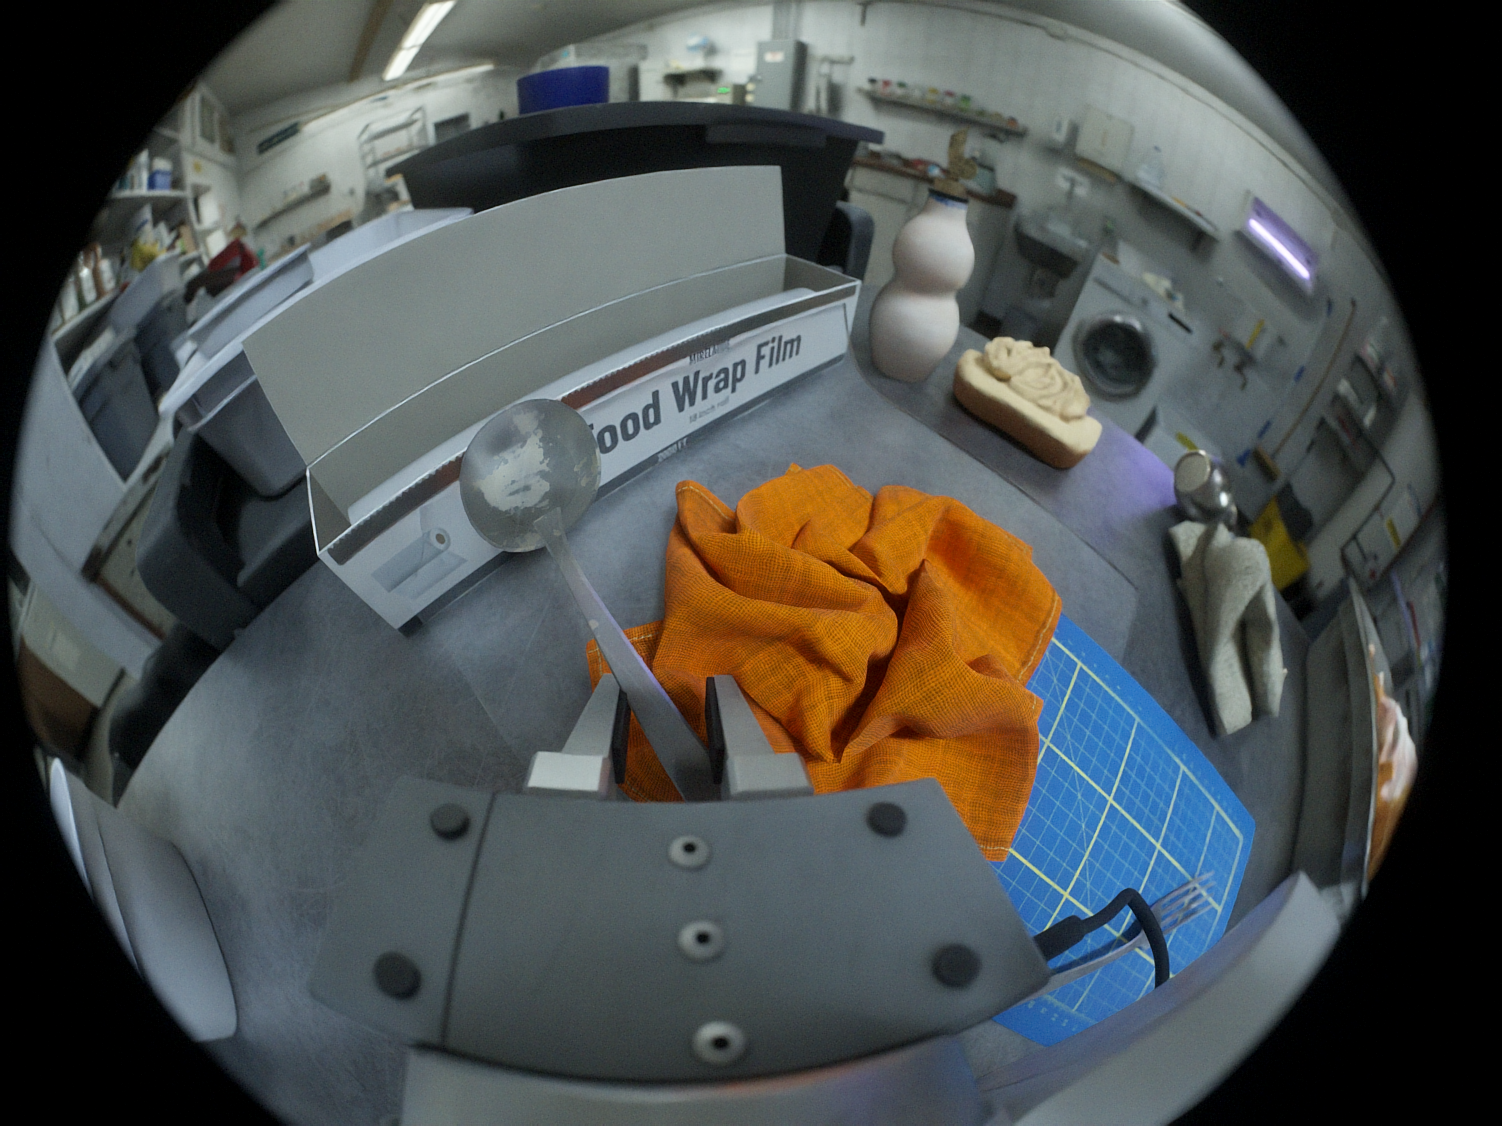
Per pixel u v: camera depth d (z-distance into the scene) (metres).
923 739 0.151
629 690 0.106
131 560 0.323
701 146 0.207
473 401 0.191
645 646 0.170
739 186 0.218
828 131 0.230
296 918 0.080
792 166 0.266
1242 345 1.000
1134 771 0.135
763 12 1.410
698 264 0.237
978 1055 0.072
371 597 0.141
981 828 0.125
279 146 1.355
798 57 1.617
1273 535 1.064
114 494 0.235
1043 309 1.949
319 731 0.136
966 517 0.180
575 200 0.163
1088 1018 0.067
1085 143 0.995
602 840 0.053
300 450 0.132
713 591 0.144
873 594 0.170
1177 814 0.117
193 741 0.108
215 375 0.116
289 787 0.116
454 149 0.155
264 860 0.091
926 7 0.871
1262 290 0.698
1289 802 0.091
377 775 0.131
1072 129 1.022
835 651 0.138
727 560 0.160
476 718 0.151
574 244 0.179
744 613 0.140
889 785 0.066
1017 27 0.669
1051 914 0.104
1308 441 0.810
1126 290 1.192
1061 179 1.308
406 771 0.134
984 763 0.137
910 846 0.054
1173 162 0.692
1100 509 0.237
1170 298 1.073
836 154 0.278
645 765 0.136
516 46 2.067
